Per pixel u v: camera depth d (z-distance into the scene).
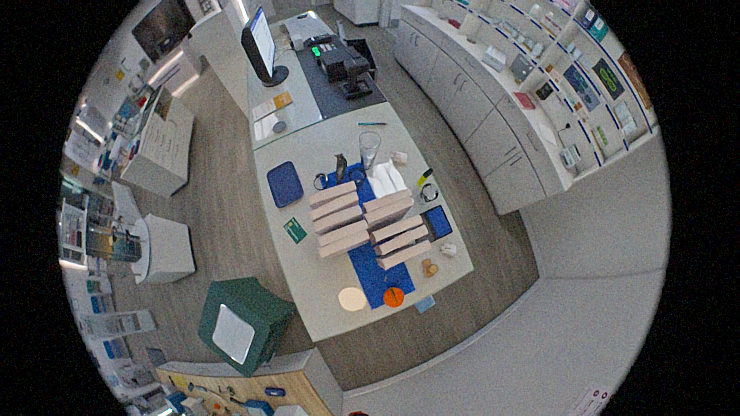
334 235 0.464
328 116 0.764
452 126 1.738
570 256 1.044
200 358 1.217
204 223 1.571
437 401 0.807
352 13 2.090
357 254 0.639
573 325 0.592
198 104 1.962
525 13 0.418
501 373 0.745
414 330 1.417
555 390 0.292
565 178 0.783
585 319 0.521
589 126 0.539
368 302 0.605
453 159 1.762
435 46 1.291
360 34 2.280
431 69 1.552
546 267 1.395
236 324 0.873
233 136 1.794
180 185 1.548
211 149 1.761
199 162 1.725
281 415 0.714
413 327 1.423
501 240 1.594
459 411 0.624
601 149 0.507
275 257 1.529
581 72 0.328
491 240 1.593
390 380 1.260
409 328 1.421
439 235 0.644
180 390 0.693
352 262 0.633
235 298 0.922
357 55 0.720
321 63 0.782
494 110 1.131
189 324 1.309
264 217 1.601
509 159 1.326
